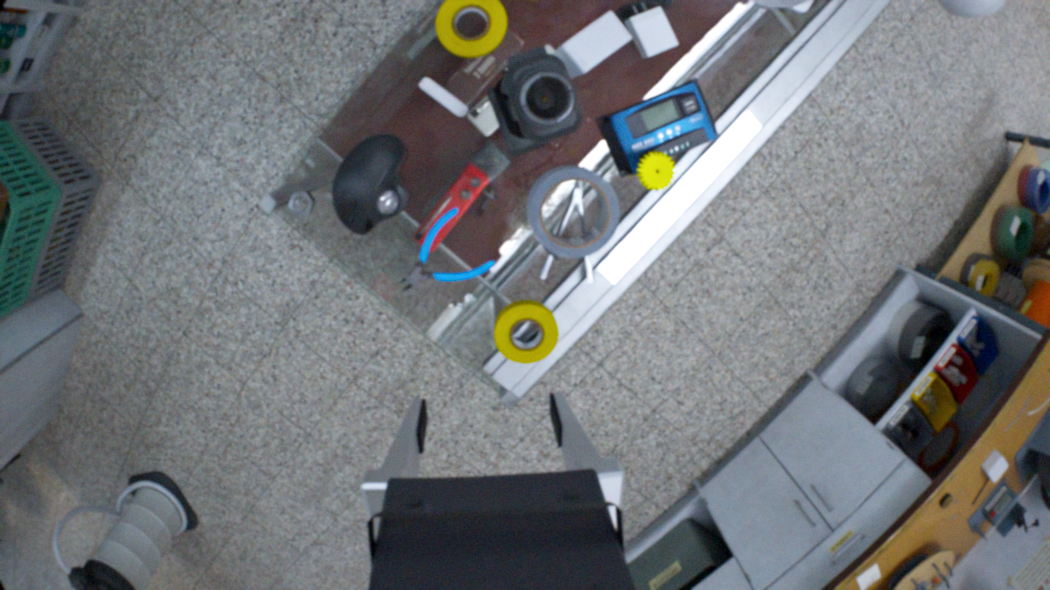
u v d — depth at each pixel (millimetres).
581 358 1828
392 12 1399
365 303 1677
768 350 1916
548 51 769
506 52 967
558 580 133
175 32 1294
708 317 1838
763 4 626
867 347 1866
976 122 1719
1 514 1780
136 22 1248
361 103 1478
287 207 1546
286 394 1745
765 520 1631
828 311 1899
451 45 594
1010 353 1373
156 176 1439
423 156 1118
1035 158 1647
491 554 142
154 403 1692
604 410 1906
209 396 1712
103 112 1325
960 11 333
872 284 1890
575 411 1893
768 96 689
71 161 1286
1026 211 1576
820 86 1612
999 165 1800
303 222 1568
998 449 1163
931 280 1674
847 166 1718
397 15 1404
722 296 1819
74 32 1193
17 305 1186
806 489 1582
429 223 838
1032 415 1155
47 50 1120
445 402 1822
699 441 2010
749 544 1611
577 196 686
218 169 1471
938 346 1743
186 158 1440
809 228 1778
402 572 133
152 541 1553
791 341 1918
